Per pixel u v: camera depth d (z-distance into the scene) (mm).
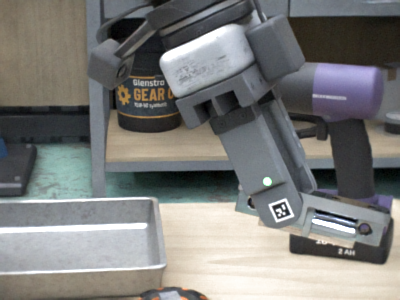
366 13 3468
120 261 1121
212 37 582
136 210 1215
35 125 4275
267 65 608
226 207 1288
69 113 4296
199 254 1149
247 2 614
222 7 601
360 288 1065
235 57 583
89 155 4212
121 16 659
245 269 1110
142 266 1027
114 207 1212
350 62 4239
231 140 614
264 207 623
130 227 1214
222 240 1187
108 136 3823
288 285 1072
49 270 1017
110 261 1121
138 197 1215
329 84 1082
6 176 3801
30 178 3940
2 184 3729
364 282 1079
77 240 1177
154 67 3761
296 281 1082
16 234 1194
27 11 4096
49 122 4274
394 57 4241
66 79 4199
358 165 1114
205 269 1110
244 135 610
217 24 599
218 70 585
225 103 603
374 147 3697
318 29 4184
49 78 4194
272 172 611
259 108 611
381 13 3470
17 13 4096
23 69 4175
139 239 1180
